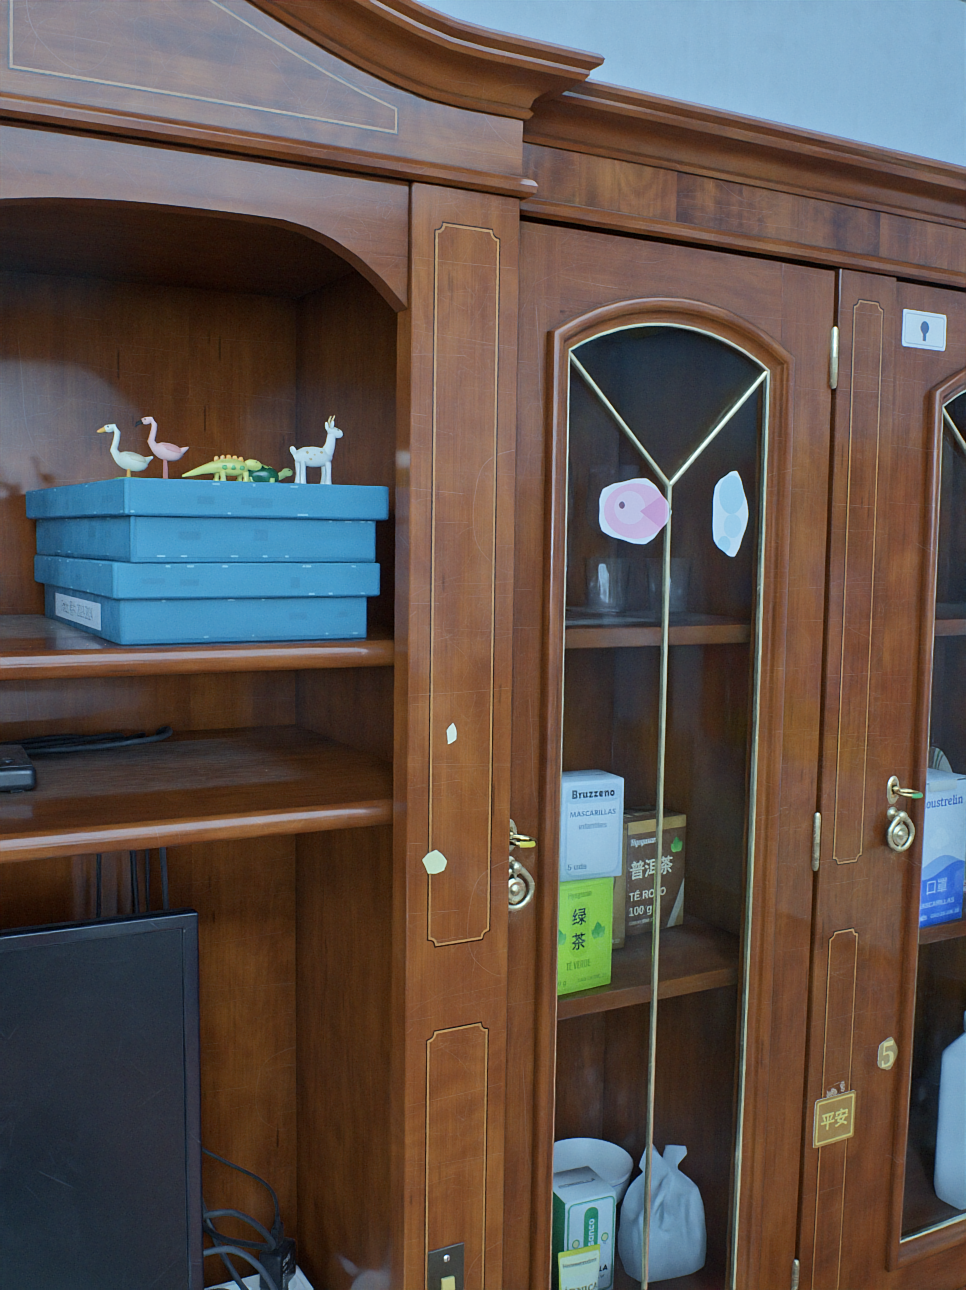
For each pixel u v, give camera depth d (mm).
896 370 1191
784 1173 1212
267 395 1301
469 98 896
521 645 1017
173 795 966
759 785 1153
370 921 1178
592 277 1020
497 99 907
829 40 1637
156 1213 1022
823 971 1207
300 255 1101
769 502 1131
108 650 851
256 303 1287
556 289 1005
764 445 1126
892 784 1234
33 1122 967
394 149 877
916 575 1227
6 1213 963
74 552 1014
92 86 776
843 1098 1235
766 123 1033
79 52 771
